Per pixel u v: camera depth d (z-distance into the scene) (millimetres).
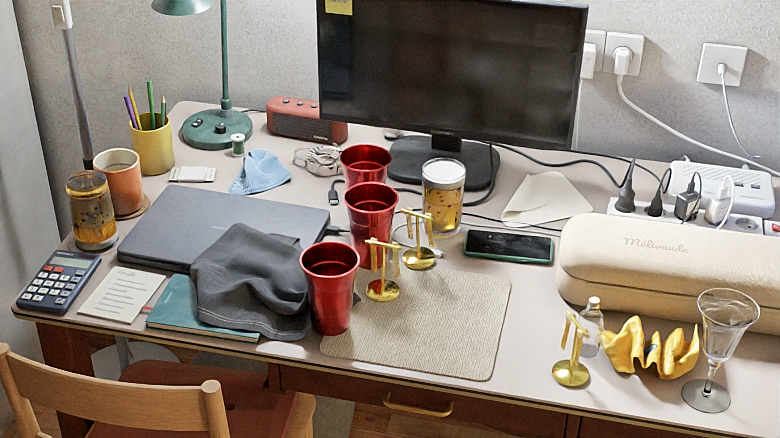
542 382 1590
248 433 1849
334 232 1888
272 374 1698
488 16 1871
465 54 1922
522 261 1827
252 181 1996
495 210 1963
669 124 2101
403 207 1966
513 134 1994
